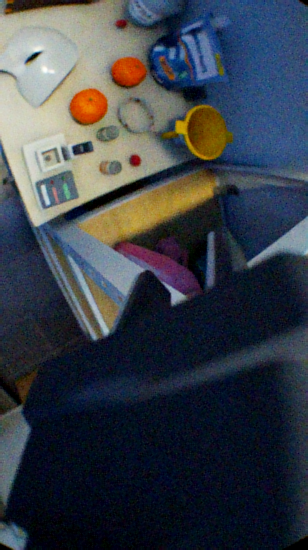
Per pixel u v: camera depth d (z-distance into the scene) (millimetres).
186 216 619
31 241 1280
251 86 420
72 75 407
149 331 67
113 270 308
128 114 496
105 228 527
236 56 397
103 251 357
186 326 59
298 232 275
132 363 62
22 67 337
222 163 598
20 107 385
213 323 54
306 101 344
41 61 330
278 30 284
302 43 269
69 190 458
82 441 54
